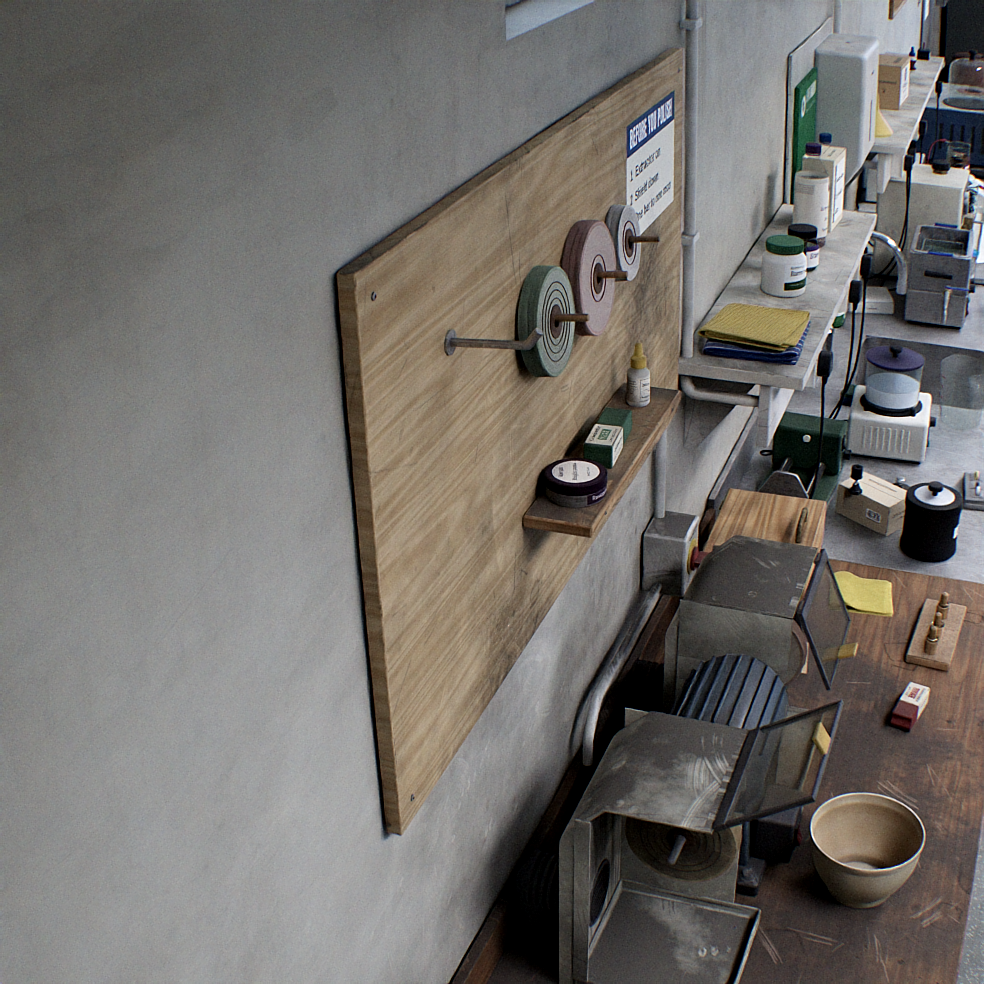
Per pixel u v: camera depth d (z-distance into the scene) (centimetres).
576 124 158.7
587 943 170.7
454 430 137.8
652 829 172.2
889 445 300.9
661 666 218.7
